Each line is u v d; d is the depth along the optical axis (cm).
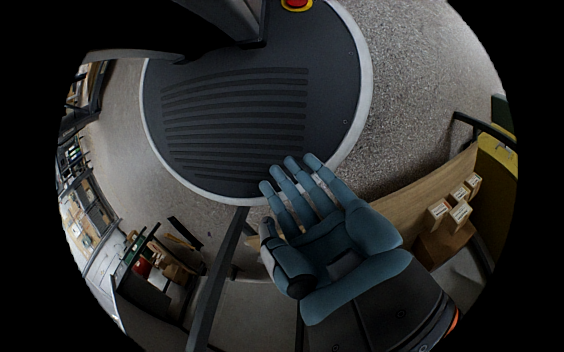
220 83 18.9
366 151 49.4
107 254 105.6
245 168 26.2
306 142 23.1
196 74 18.0
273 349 34.2
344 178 55.5
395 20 21.3
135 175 66.6
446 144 41.9
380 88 37.6
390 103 39.5
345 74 17.3
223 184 28.4
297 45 15.8
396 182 54.8
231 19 7.7
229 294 81.0
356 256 5.3
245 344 38.3
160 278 109.0
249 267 104.9
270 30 14.6
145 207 84.2
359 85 17.9
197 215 75.0
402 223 41.9
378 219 6.3
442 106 34.0
